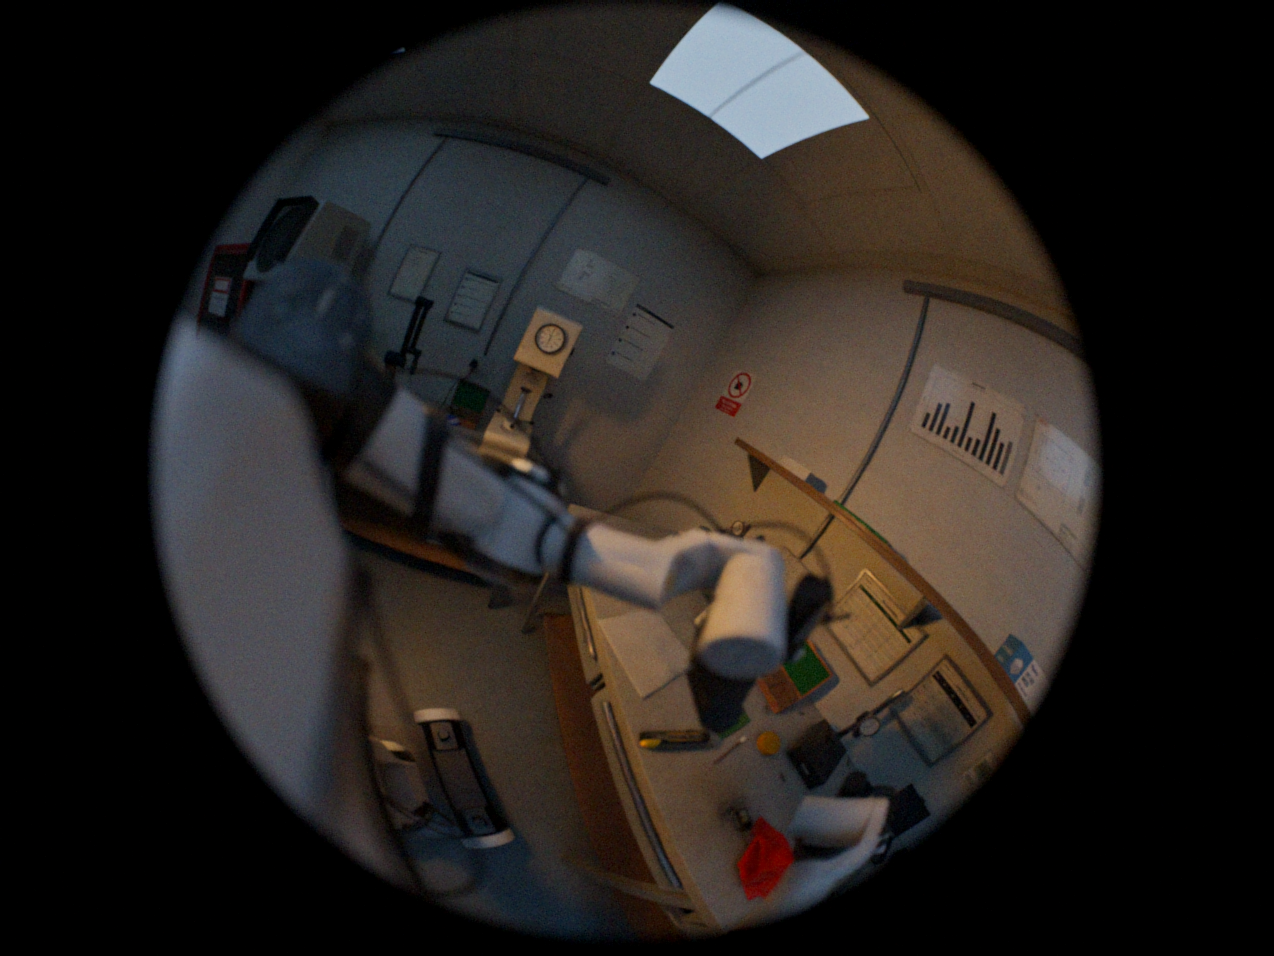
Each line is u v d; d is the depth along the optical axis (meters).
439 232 0.871
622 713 0.400
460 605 1.216
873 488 0.667
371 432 0.130
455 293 1.080
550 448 1.688
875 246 0.571
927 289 0.443
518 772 0.587
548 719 0.896
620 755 0.335
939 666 0.253
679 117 0.433
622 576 0.229
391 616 0.894
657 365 1.626
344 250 0.549
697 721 0.423
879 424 0.686
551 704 0.979
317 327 0.070
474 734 0.659
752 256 1.306
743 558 0.230
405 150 0.421
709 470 1.431
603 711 0.432
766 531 1.013
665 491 1.717
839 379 0.867
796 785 0.253
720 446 1.412
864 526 0.531
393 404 0.146
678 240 1.258
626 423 1.756
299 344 0.059
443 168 0.634
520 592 0.105
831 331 0.924
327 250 0.436
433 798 0.257
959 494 0.381
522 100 0.368
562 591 1.732
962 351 0.368
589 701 0.930
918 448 0.538
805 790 0.233
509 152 0.713
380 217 0.648
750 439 1.240
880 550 0.470
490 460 0.259
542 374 1.243
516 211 0.954
